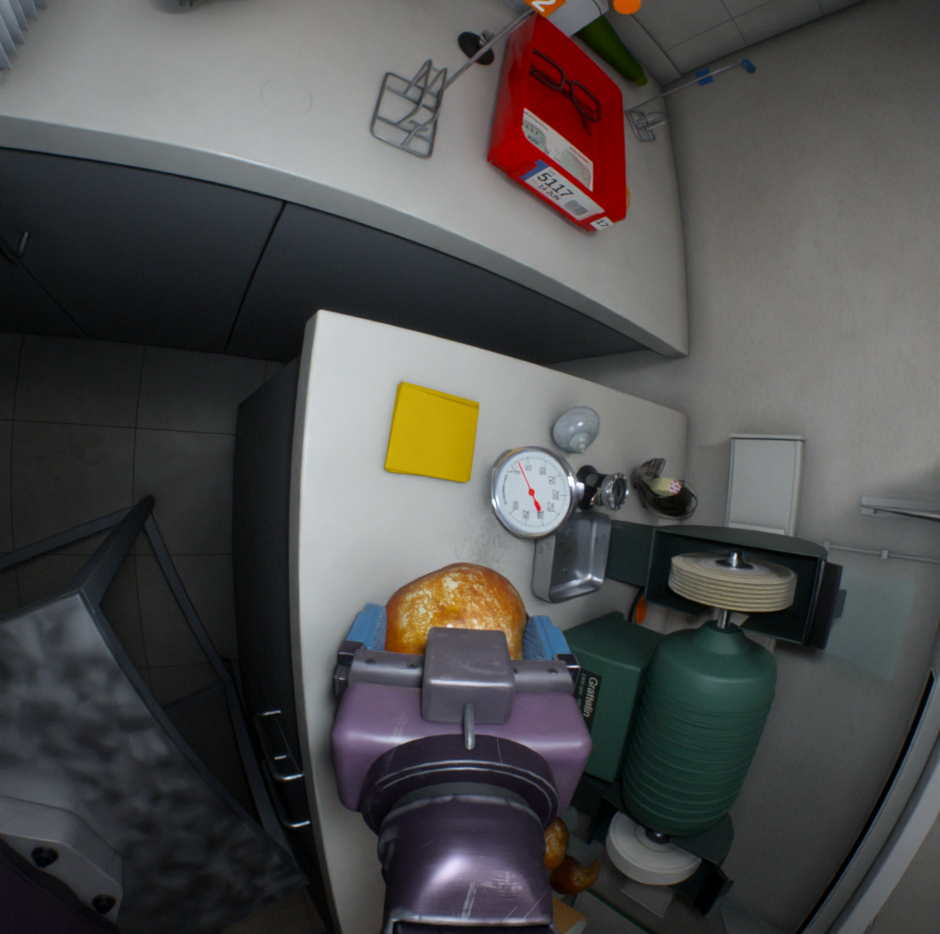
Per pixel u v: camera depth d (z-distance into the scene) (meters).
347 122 0.242
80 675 0.248
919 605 0.319
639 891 0.498
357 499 0.278
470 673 0.128
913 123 0.274
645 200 0.514
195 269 0.400
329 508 0.265
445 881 0.071
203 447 0.922
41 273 0.330
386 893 0.079
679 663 0.304
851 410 0.408
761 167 0.474
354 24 0.227
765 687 0.266
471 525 0.342
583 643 0.395
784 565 0.338
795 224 0.447
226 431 0.958
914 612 0.322
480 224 0.328
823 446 0.439
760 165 0.474
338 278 0.455
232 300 0.515
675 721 0.290
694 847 0.280
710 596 0.286
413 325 0.640
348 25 0.224
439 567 0.324
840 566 0.227
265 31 0.186
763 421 0.508
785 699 0.437
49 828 0.182
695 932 0.419
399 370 0.292
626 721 0.339
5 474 0.596
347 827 0.273
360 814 0.281
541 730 0.127
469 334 0.675
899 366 0.354
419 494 0.309
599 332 0.601
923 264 0.311
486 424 0.346
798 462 0.438
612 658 0.360
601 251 0.442
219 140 0.190
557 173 0.325
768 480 0.467
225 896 0.304
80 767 0.232
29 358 0.617
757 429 0.515
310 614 0.258
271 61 0.196
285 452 0.387
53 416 0.672
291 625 0.277
